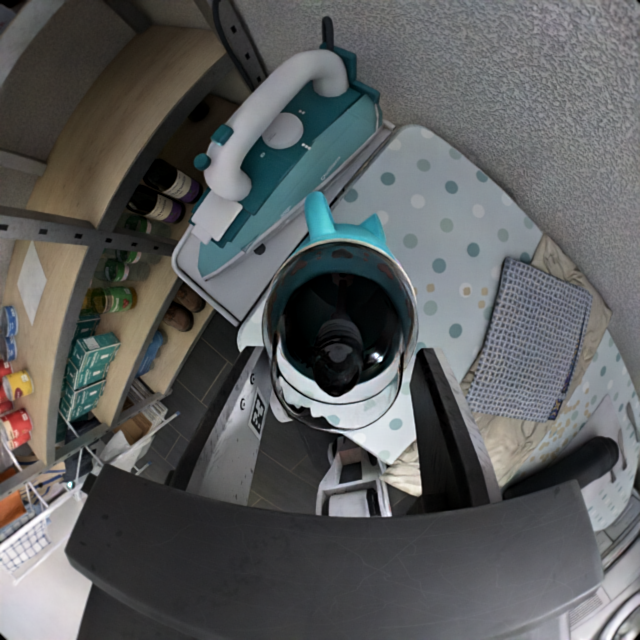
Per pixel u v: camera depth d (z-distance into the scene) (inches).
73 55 8.54
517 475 11.83
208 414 2.54
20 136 9.79
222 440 2.32
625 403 10.30
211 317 47.03
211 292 13.16
